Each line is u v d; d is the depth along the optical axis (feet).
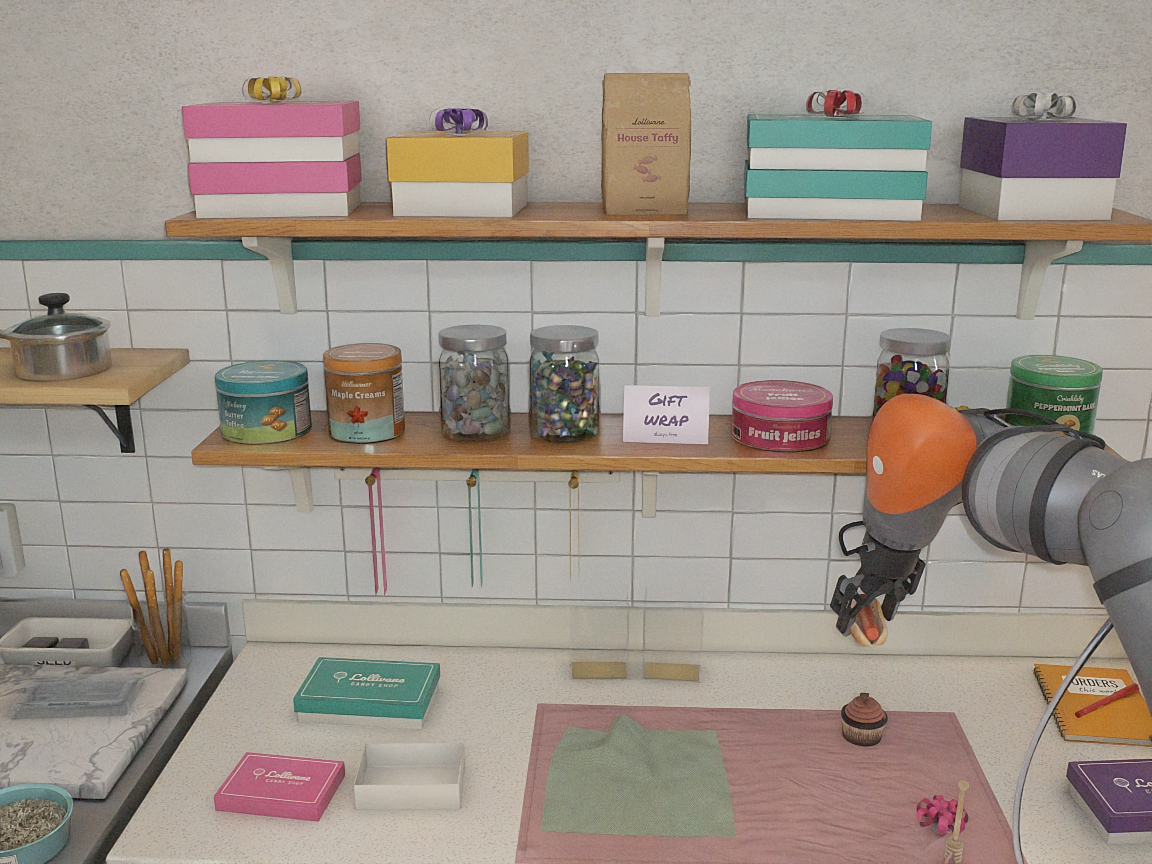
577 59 5.194
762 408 5.110
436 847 4.552
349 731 5.346
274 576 6.076
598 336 5.257
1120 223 4.675
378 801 4.767
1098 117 5.158
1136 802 4.569
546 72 5.218
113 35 5.258
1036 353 5.492
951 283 5.406
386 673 5.583
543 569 5.984
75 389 5.003
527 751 5.188
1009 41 5.075
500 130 5.311
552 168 5.354
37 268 5.603
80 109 5.373
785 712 5.483
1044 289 5.393
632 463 5.105
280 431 5.286
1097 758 5.099
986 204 4.865
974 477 4.073
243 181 4.858
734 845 4.552
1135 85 5.106
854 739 5.204
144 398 5.792
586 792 4.881
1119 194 5.261
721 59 5.163
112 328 5.682
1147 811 4.512
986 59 5.105
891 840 4.572
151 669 5.712
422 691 5.423
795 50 5.134
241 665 5.932
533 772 5.030
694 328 5.537
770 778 4.978
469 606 6.040
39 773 4.868
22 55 5.306
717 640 6.029
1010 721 5.395
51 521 6.040
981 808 4.762
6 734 5.152
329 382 5.254
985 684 5.718
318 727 5.379
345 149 4.906
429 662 5.960
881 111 5.199
